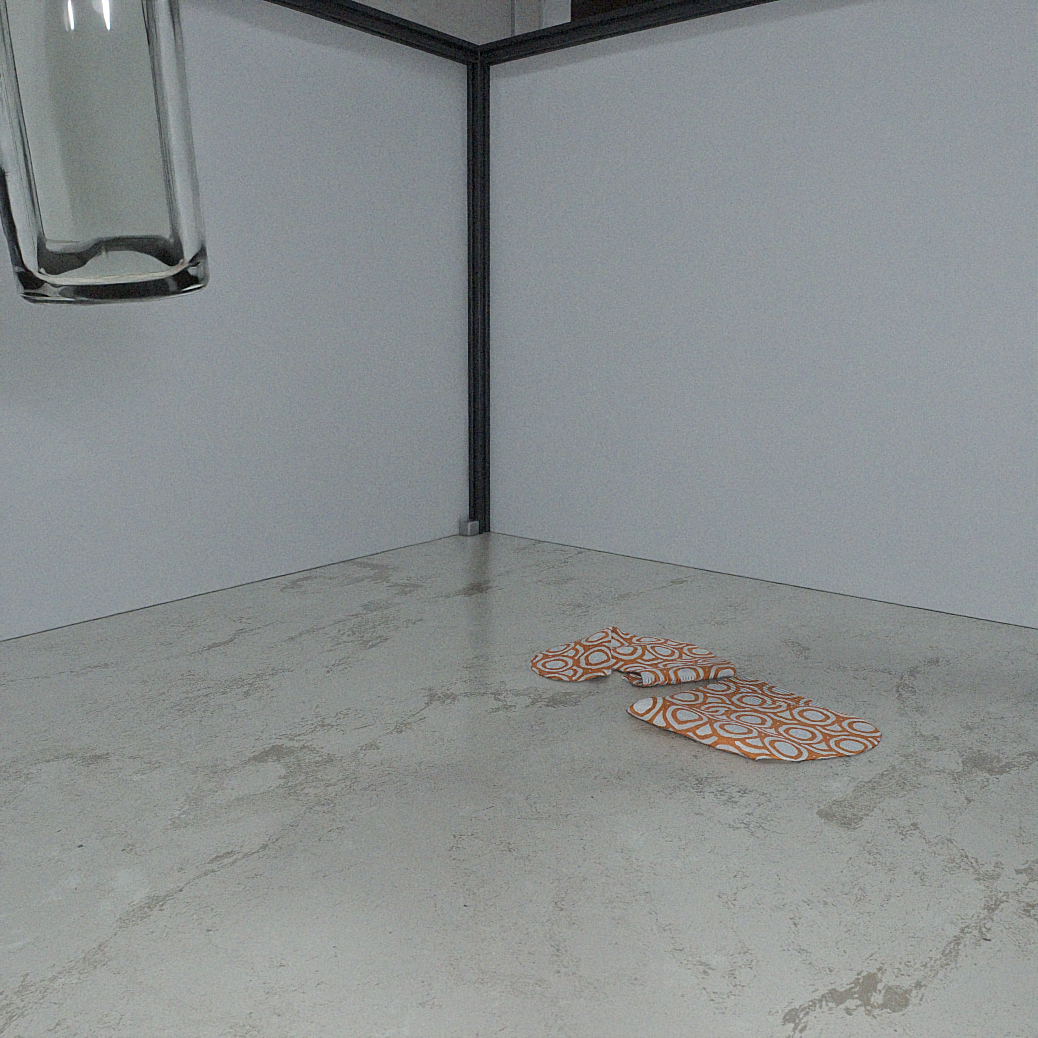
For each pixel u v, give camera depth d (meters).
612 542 1.052
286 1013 0.329
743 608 0.841
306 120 0.900
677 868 0.425
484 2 1.240
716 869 0.424
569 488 1.080
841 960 0.359
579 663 0.682
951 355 0.791
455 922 0.385
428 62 1.014
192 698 0.624
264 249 0.883
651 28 0.925
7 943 0.363
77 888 0.403
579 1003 0.336
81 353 0.757
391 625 0.788
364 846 0.443
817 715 0.593
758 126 0.870
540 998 0.339
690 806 0.483
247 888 0.407
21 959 0.354
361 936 0.375
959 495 0.804
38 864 0.421
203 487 0.864
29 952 0.358
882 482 0.846
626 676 0.665
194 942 0.368
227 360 0.867
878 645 0.738
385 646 0.734
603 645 0.693
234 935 0.373
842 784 0.506
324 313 0.949
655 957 0.362
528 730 0.578
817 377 0.871
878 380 0.835
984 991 0.338
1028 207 0.734
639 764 0.531
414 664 0.694
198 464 0.857
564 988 0.344
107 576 0.800
